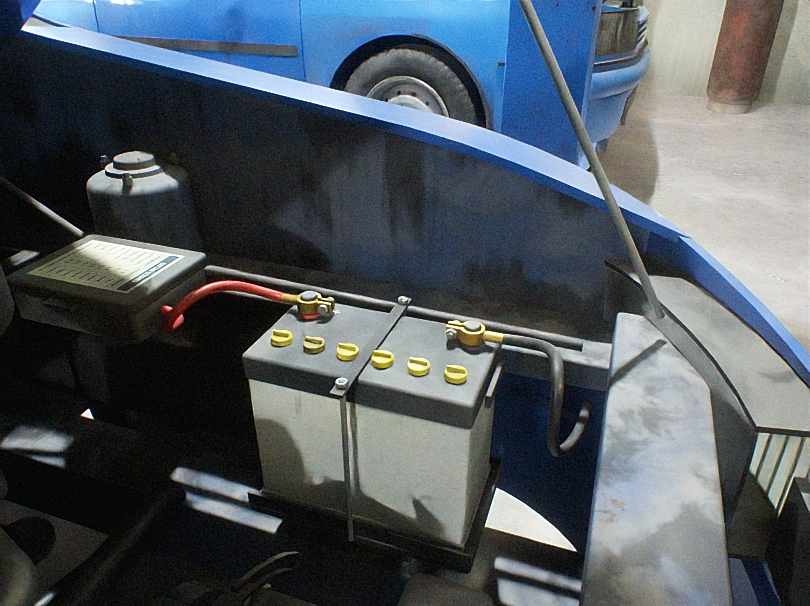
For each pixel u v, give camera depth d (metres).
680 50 5.127
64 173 0.961
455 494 0.615
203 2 2.546
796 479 0.493
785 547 0.499
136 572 1.206
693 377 0.593
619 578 0.402
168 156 0.883
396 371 0.598
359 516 0.678
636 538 0.430
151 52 0.894
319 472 0.666
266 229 0.882
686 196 3.096
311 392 0.612
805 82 4.946
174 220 0.837
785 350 0.558
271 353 0.623
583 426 0.675
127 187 0.798
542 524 1.316
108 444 0.911
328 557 0.761
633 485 0.472
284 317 0.684
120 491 0.848
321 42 2.467
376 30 2.385
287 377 0.613
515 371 0.726
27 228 1.008
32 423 0.949
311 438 0.646
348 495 0.635
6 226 1.019
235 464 0.878
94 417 1.201
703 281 0.678
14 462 0.906
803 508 0.474
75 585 0.681
